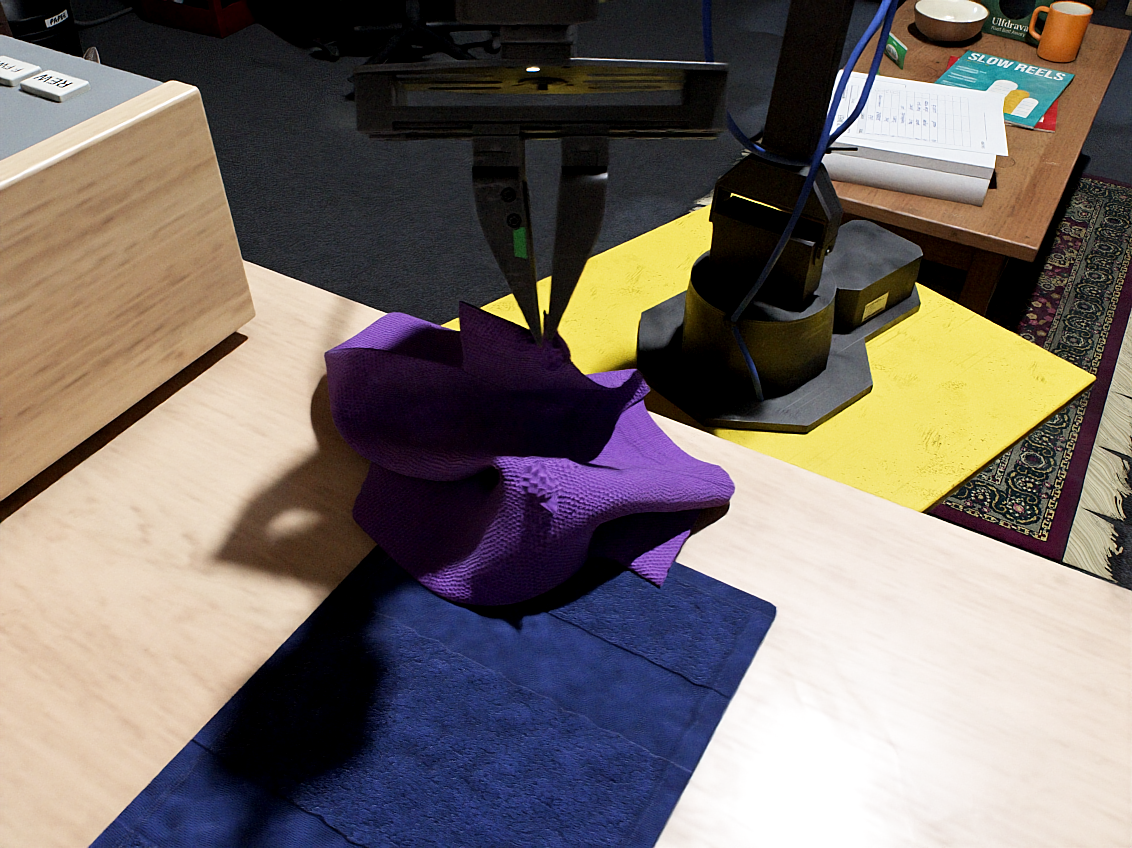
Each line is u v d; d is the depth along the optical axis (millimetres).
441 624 436
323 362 578
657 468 483
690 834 371
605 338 922
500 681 415
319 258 2229
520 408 534
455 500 485
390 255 2239
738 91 2889
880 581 460
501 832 367
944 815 377
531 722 401
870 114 1668
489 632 433
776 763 392
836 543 477
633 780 382
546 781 382
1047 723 406
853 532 482
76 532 481
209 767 386
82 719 406
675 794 378
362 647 427
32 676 421
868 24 3277
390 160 2571
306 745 393
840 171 1626
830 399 845
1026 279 2163
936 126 1636
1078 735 402
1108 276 2172
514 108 403
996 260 1579
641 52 3099
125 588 456
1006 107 1825
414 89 436
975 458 805
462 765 387
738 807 379
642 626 436
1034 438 1787
